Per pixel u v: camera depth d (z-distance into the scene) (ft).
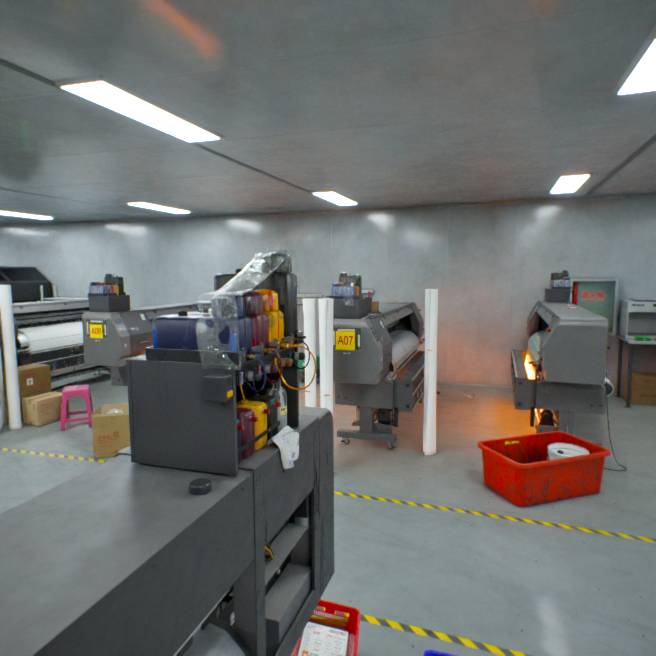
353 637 7.536
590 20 6.901
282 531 4.843
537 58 8.057
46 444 17.722
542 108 10.517
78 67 8.310
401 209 26.234
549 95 9.752
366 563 10.334
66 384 26.784
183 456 3.720
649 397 22.219
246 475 3.644
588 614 8.876
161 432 3.761
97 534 2.864
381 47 7.562
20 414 19.636
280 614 4.474
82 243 33.147
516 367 18.609
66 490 3.445
